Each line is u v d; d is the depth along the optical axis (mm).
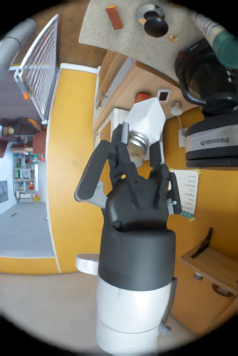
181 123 623
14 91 1099
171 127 701
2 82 823
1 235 1354
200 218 515
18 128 2489
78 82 979
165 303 58
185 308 434
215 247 407
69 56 796
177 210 135
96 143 968
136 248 72
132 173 105
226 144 144
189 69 201
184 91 193
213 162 156
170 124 707
